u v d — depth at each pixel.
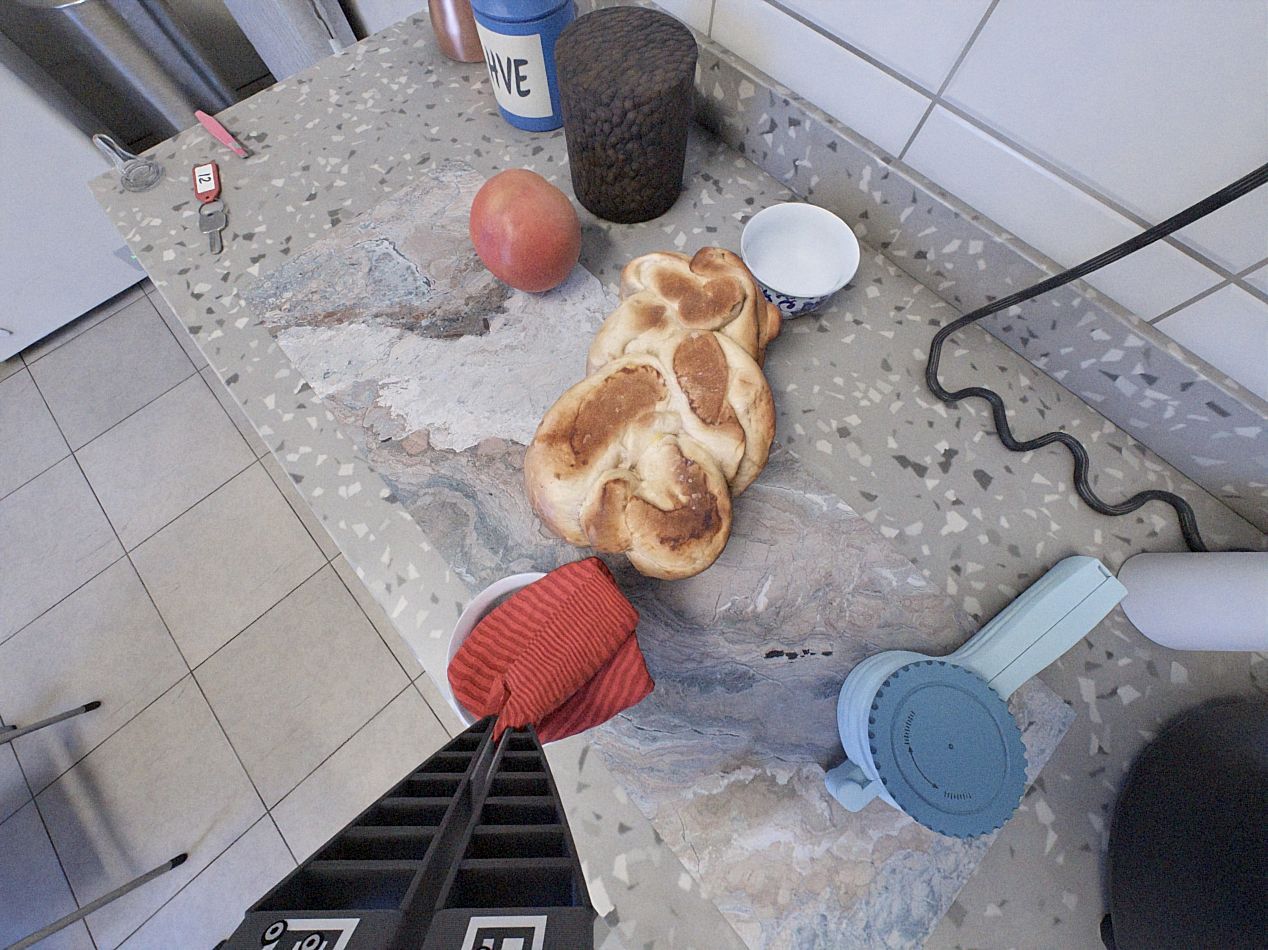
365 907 0.110
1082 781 0.241
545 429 0.232
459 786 0.136
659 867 0.230
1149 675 0.258
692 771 0.242
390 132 0.404
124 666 1.080
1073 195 0.253
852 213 0.352
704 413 0.238
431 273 0.351
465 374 0.322
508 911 0.099
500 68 0.358
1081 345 0.292
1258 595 0.213
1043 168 0.255
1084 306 0.276
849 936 0.219
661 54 0.282
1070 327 0.290
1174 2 0.187
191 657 1.087
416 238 0.362
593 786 0.241
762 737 0.248
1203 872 0.188
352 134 0.403
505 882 0.110
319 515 0.290
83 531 1.187
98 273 1.322
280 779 1.005
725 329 0.262
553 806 0.131
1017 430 0.308
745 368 0.245
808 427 0.309
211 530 1.188
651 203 0.352
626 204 0.348
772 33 0.316
